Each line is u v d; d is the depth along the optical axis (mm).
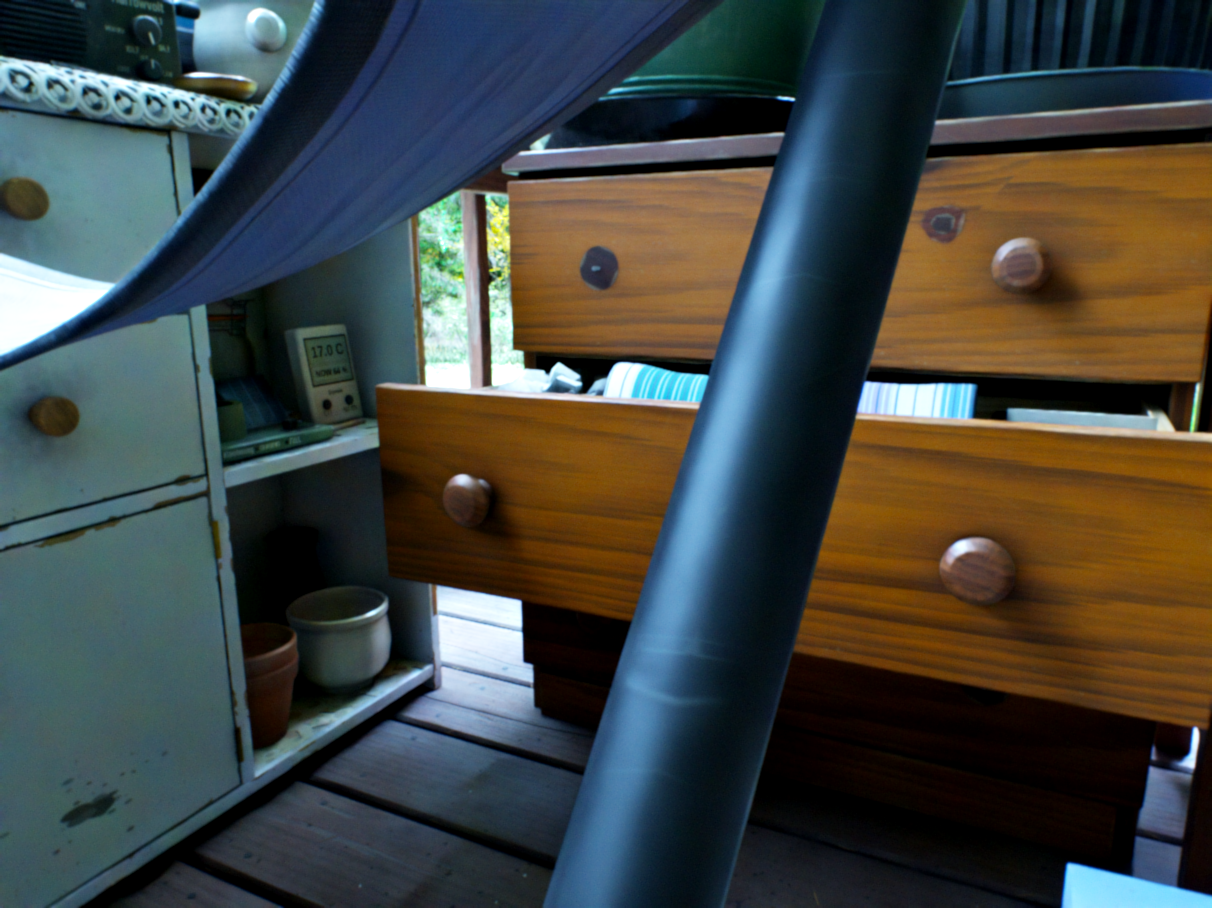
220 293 187
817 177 91
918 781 875
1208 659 532
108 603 734
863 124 91
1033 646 578
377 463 1114
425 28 123
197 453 797
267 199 137
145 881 796
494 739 1027
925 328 781
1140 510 533
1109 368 722
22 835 687
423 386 778
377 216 188
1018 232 733
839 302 87
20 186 615
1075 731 790
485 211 1727
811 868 804
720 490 83
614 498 700
